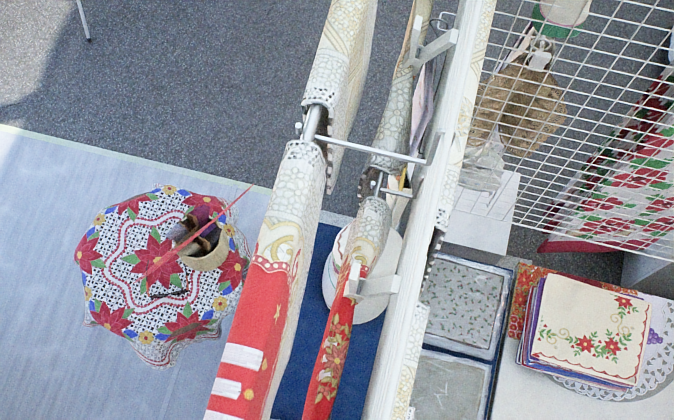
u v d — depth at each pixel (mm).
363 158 3379
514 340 2364
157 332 2467
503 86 1530
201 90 3488
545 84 1475
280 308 612
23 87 3491
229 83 3501
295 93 3485
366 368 2333
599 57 3552
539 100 1555
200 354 3088
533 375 2329
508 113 1620
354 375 2326
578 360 2198
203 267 2427
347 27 675
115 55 3548
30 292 3171
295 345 2356
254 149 3392
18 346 3097
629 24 3611
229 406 565
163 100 3471
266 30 3595
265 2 3646
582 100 3477
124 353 3088
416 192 846
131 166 3360
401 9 3635
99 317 2489
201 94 3482
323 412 776
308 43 3572
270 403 699
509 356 2348
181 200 2621
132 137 3409
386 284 748
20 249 3232
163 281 2528
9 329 3119
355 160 3376
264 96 3479
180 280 2529
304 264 702
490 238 2791
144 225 2592
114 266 2544
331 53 664
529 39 1489
